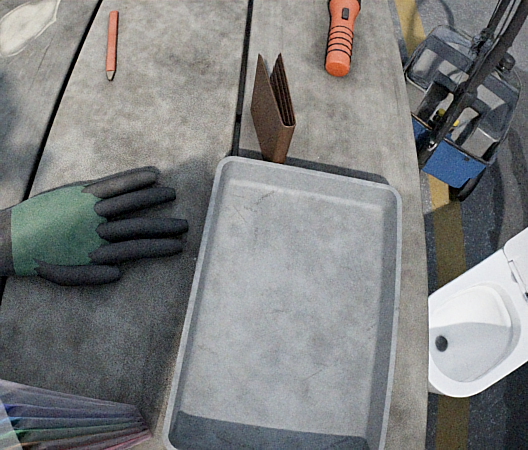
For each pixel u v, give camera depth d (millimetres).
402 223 499
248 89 571
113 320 443
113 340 434
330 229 488
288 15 639
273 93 443
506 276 971
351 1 601
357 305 453
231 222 488
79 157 521
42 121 542
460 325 1097
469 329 1081
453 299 1041
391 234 463
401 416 406
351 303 454
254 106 529
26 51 596
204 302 449
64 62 586
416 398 414
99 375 418
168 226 465
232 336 436
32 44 602
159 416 404
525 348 892
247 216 491
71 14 630
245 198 500
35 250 441
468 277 969
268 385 416
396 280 428
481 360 990
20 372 413
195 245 480
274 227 487
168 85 571
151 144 532
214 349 430
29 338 429
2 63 586
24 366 416
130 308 449
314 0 660
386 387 383
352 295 457
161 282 462
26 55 592
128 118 547
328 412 405
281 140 445
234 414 403
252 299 453
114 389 413
